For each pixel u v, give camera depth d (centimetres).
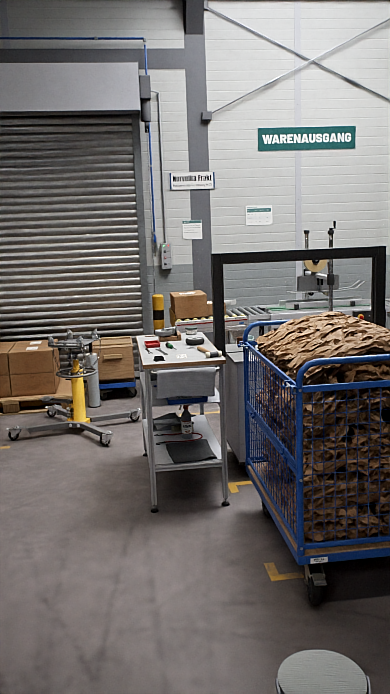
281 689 195.2
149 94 635.4
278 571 308.1
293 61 677.2
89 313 686.4
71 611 282.5
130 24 649.7
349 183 708.3
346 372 270.1
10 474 444.5
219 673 240.2
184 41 659.1
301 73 680.4
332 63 682.8
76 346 502.8
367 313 590.5
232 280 710.6
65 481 428.2
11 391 594.5
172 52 659.4
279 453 293.5
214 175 686.4
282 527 294.3
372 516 281.6
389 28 684.3
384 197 716.4
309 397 279.1
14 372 591.7
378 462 273.2
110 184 665.4
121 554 329.7
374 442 270.3
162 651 253.7
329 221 713.2
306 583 280.7
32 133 646.7
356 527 279.5
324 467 274.1
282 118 686.2
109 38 642.8
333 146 698.2
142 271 684.4
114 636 264.1
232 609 279.3
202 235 697.0
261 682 234.7
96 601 289.3
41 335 684.0
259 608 279.3
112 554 330.1
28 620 277.4
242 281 712.2
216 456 381.7
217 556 324.1
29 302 676.1
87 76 623.1
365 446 265.2
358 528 278.6
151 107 666.6
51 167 654.8
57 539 348.5
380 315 440.2
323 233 714.6
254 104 679.7
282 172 696.5
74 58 648.2
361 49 684.4
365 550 272.0
